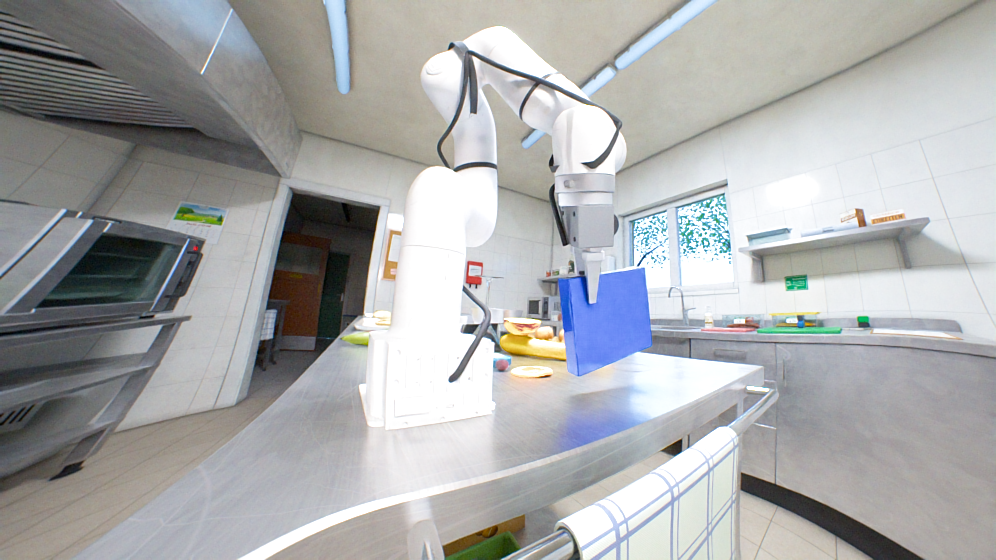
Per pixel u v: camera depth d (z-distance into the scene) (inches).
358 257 232.15
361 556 4.23
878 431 34.54
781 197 72.74
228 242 74.83
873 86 56.55
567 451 7.77
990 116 44.70
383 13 52.50
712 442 9.08
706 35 58.38
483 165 17.69
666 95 80.35
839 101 61.98
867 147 56.56
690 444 58.48
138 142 60.39
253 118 51.47
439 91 13.84
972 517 29.45
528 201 160.52
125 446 56.20
